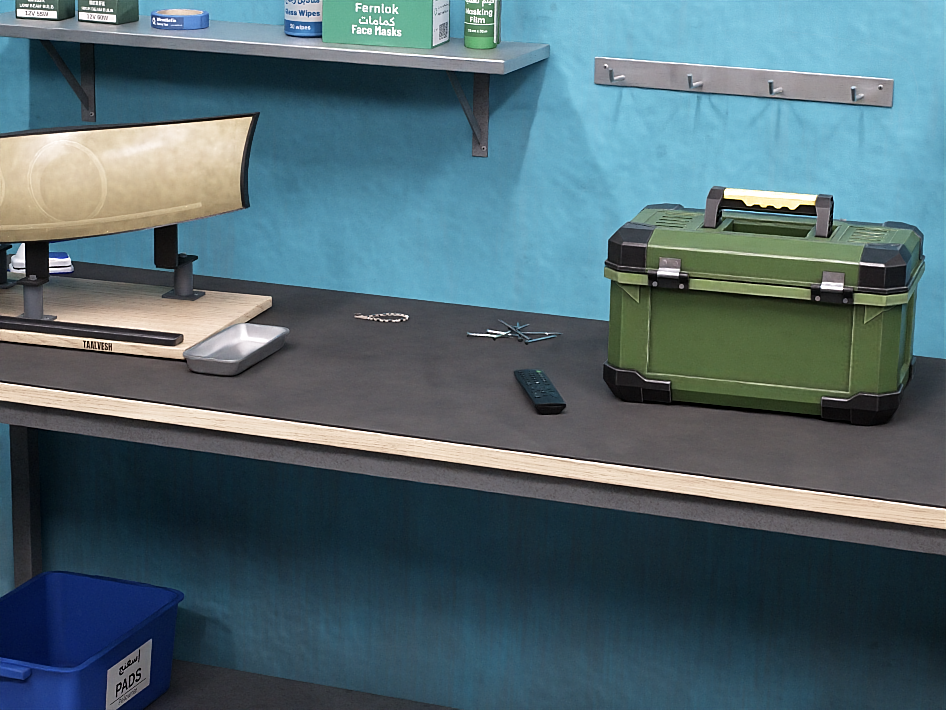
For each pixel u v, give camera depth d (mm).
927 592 4006
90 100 4349
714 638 4166
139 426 3629
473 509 4273
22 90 4400
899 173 3854
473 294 4173
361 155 4187
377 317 4072
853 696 4098
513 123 4071
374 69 4139
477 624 4326
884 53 3816
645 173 4008
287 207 4262
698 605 4161
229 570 4487
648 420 3520
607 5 3962
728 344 3544
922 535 3227
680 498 3340
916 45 3795
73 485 4567
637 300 3560
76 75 4352
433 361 3809
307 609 4447
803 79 3870
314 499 4385
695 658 4188
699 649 4181
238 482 4434
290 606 4458
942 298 3878
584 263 4086
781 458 3355
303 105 4204
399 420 3495
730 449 3391
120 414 3591
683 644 4189
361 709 4316
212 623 4529
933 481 3268
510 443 3398
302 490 4390
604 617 4232
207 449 3596
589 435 3442
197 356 3697
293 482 4392
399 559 4352
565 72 4016
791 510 3286
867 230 3616
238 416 3519
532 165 4077
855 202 3891
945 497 3203
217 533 4477
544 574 4254
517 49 3946
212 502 4465
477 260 4155
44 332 3839
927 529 3222
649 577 4182
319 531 4397
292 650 4480
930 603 4009
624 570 4196
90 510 4567
